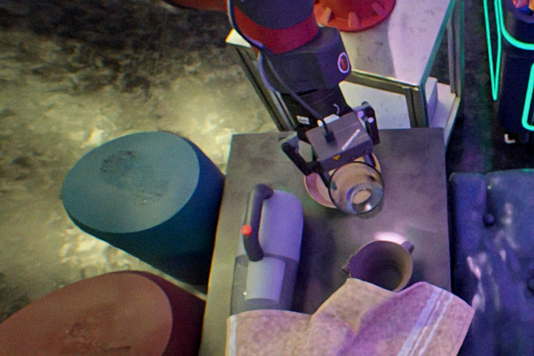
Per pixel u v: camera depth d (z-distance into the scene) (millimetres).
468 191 1232
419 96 1143
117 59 1834
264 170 1003
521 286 1150
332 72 589
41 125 1703
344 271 840
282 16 536
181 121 1748
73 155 1667
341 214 975
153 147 941
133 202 893
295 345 785
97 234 886
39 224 1567
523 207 1223
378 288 822
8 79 1762
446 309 907
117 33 1881
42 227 1563
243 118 1770
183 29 1915
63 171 1642
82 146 1683
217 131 1742
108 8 1922
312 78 591
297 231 884
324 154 594
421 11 1196
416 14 1191
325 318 821
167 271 1044
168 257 969
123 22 1903
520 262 1170
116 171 916
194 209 922
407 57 1137
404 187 1009
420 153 1044
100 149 938
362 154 627
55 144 1679
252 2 518
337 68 592
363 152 624
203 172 943
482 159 1768
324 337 776
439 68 1920
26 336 797
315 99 618
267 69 585
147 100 1774
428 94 1560
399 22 1178
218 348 858
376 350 867
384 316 893
